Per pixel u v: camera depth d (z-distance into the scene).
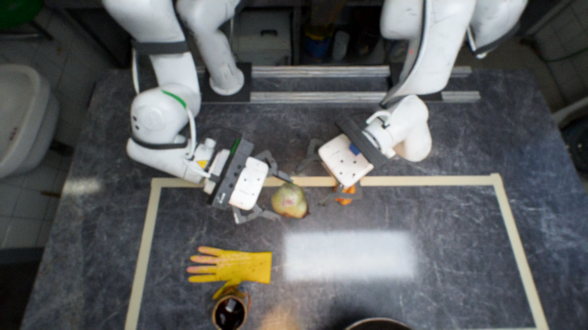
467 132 0.837
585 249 0.714
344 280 0.671
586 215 0.748
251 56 1.596
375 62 1.798
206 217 0.721
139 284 0.656
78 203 0.726
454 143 0.822
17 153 0.818
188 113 0.384
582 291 0.675
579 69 1.832
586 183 1.380
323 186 0.761
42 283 0.652
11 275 1.431
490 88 0.902
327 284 0.667
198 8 0.547
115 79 0.879
